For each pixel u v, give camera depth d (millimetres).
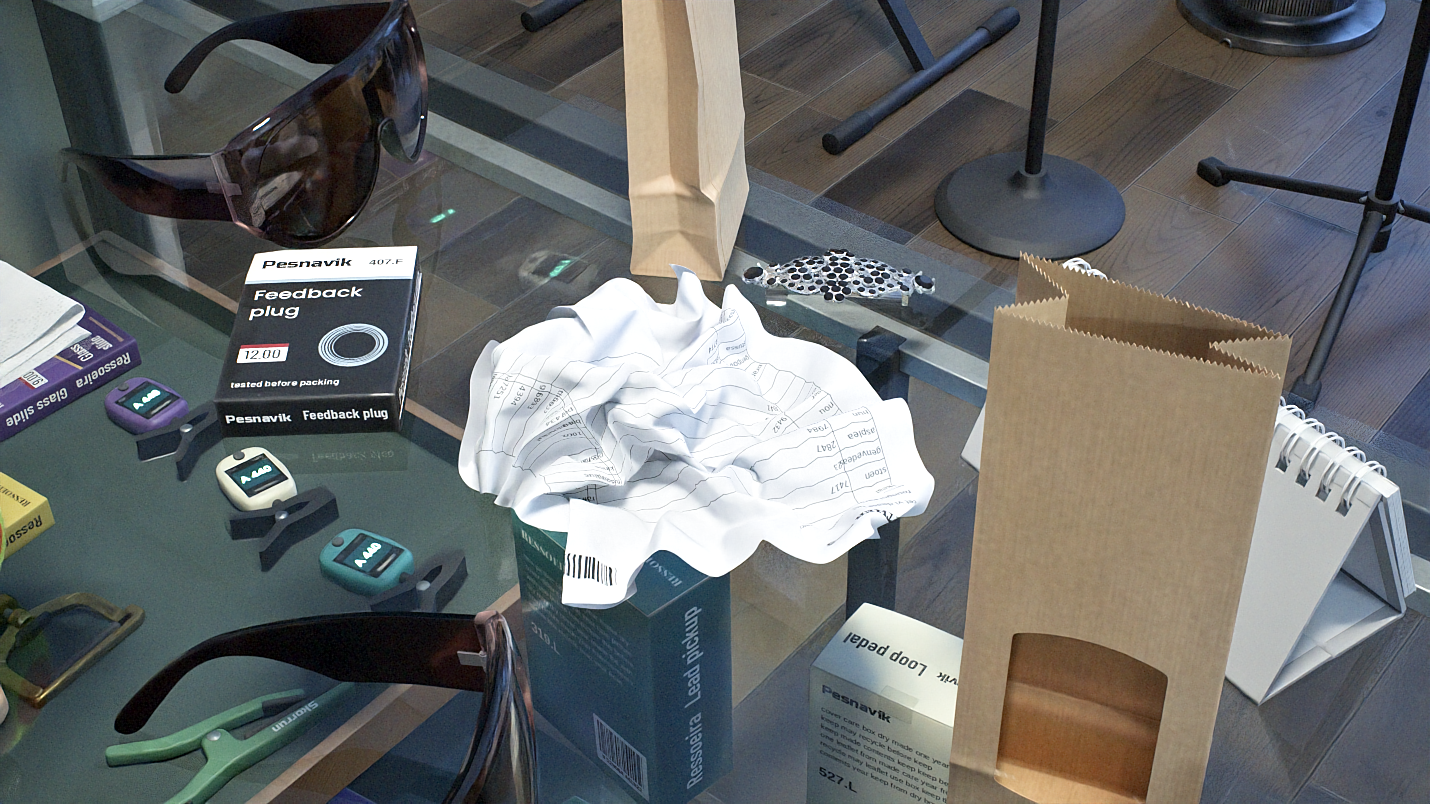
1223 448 452
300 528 1039
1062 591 499
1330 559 603
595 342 721
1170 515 470
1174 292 2395
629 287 766
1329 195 2399
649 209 796
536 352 718
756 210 867
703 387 714
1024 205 2491
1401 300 2375
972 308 808
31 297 792
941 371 812
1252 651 624
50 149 1238
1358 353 2294
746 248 877
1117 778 591
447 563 1006
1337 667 1904
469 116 963
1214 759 1815
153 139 2714
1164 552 478
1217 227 2505
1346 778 1796
